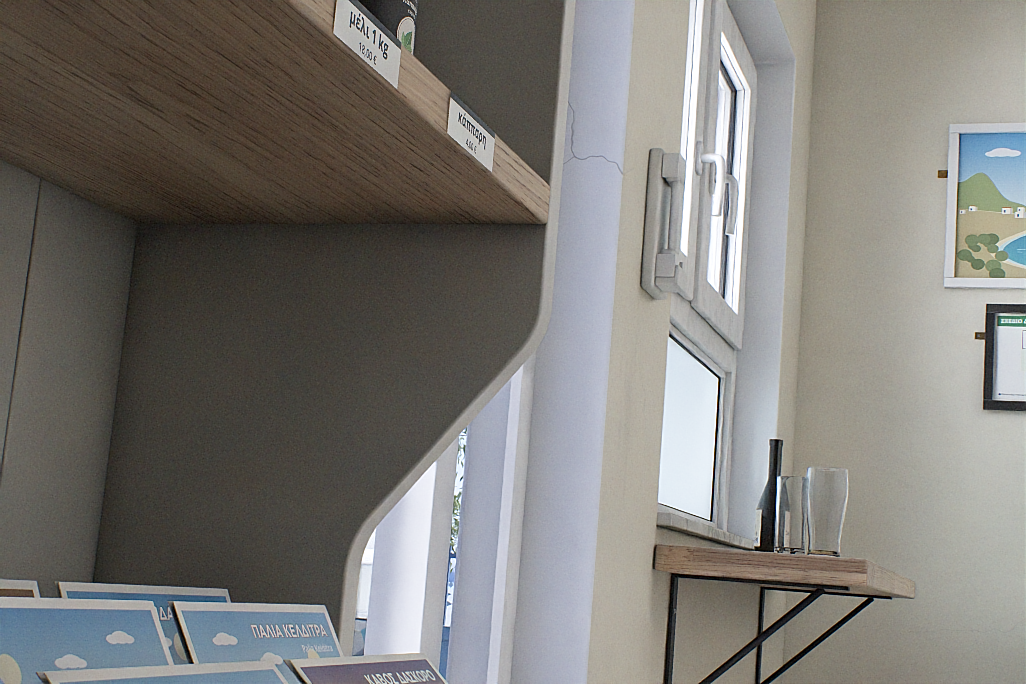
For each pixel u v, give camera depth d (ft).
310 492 2.716
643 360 7.183
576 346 6.655
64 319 2.713
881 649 11.785
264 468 2.754
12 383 2.584
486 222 2.685
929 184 12.319
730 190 10.029
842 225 12.483
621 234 6.719
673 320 9.474
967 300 12.058
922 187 12.333
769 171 11.779
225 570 2.741
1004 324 11.902
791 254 11.856
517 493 6.494
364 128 2.175
